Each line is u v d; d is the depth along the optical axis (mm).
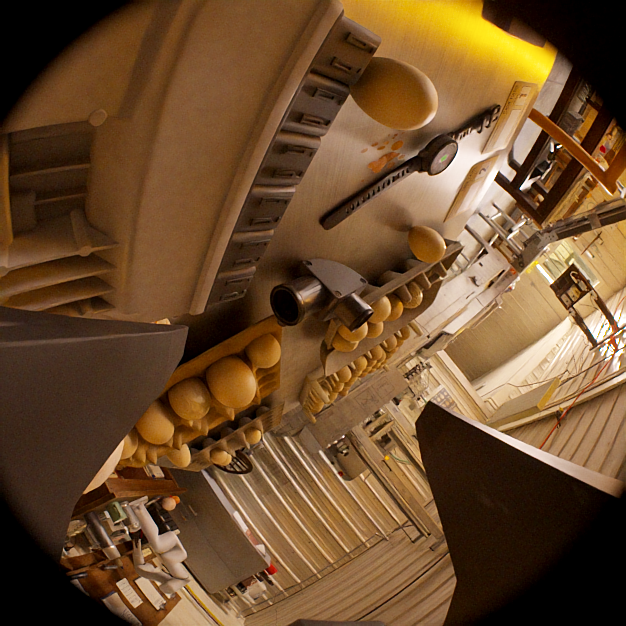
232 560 2641
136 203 117
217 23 73
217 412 487
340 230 323
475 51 192
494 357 7480
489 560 51
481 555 54
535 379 4350
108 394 55
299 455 3663
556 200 2329
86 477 51
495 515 57
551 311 5427
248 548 2728
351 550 3111
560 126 1965
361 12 127
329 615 1983
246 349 358
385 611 1645
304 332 506
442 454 83
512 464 59
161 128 97
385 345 805
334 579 2792
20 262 99
